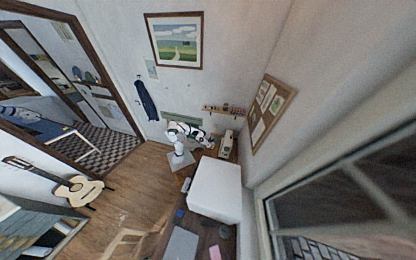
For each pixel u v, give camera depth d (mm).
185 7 891
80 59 1595
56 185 1172
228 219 664
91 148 2325
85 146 2365
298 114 414
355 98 286
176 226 789
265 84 879
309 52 433
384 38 213
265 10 779
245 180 863
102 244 1180
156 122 2096
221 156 1350
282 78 621
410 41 205
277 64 748
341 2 334
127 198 1564
